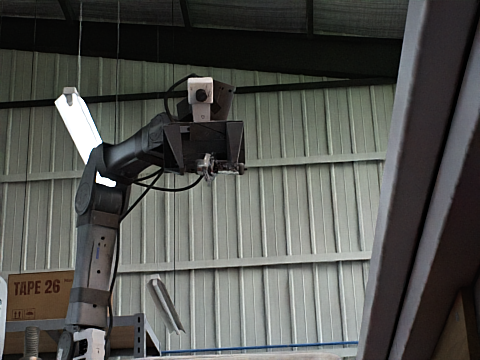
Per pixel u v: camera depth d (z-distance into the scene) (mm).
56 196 9549
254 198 9388
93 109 9914
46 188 9592
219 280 9079
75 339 1366
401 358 1049
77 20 10211
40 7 10267
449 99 617
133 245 9282
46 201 9535
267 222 9278
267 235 9225
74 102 4369
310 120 9684
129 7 10065
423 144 674
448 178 665
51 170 9652
